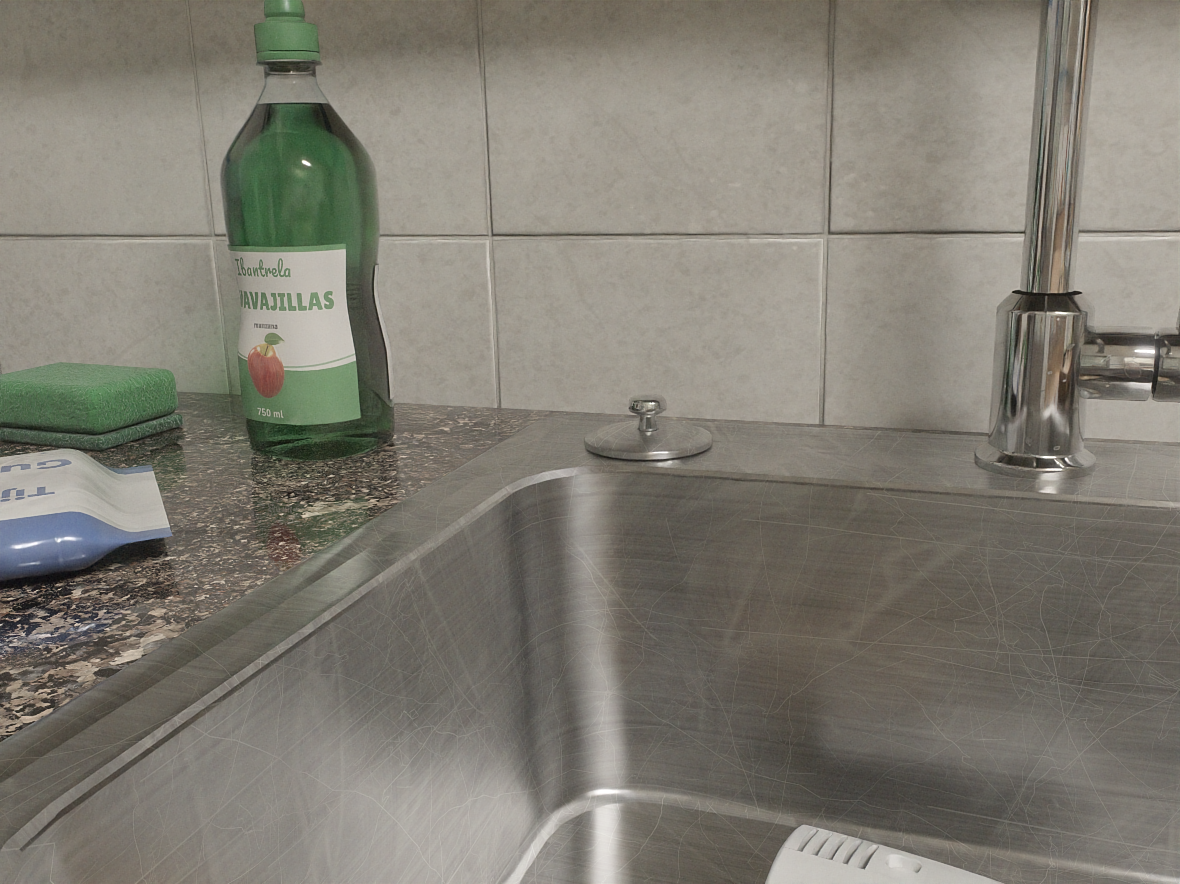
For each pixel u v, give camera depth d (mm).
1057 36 481
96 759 292
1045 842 517
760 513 535
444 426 658
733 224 634
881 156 599
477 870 487
